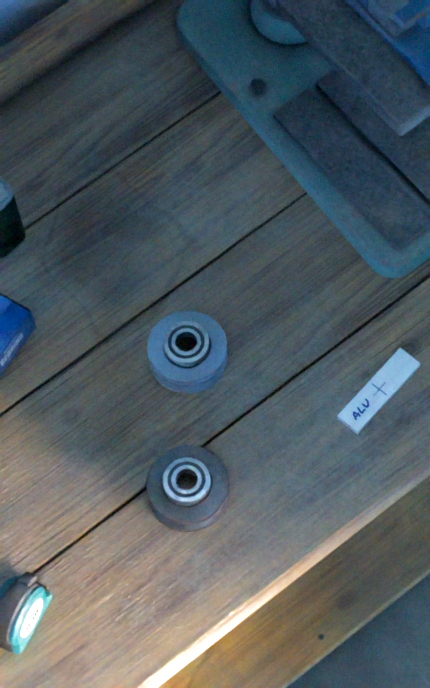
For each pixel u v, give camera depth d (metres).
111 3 2.347
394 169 2.254
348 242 2.258
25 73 2.338
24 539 2.128
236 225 2.274
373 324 2.213
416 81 2.028
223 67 2.323
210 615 2.082
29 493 2.150
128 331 2.225
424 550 2.807
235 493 2.138
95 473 2.156
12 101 2.360
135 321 2.230
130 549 2.117
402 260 2.206
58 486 2.152
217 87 2.353
